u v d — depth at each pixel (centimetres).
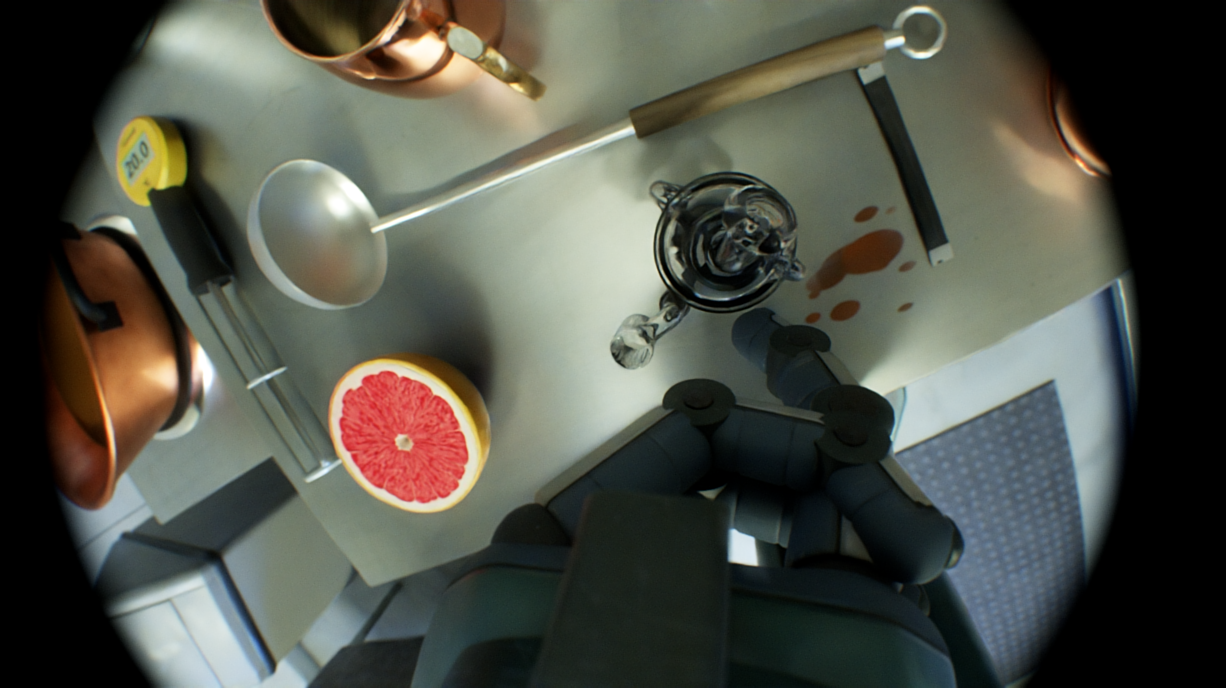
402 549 39.5
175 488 67.0
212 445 61.5
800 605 5.4
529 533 7.7
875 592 5.7
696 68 24.2
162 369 51.4
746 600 5.4
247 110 30.2
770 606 5.4
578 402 31.7
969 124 22.1
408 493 29.9
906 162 22.9
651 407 30.7
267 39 28.3
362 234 29.4
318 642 190.8
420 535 38.5
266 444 39.3
